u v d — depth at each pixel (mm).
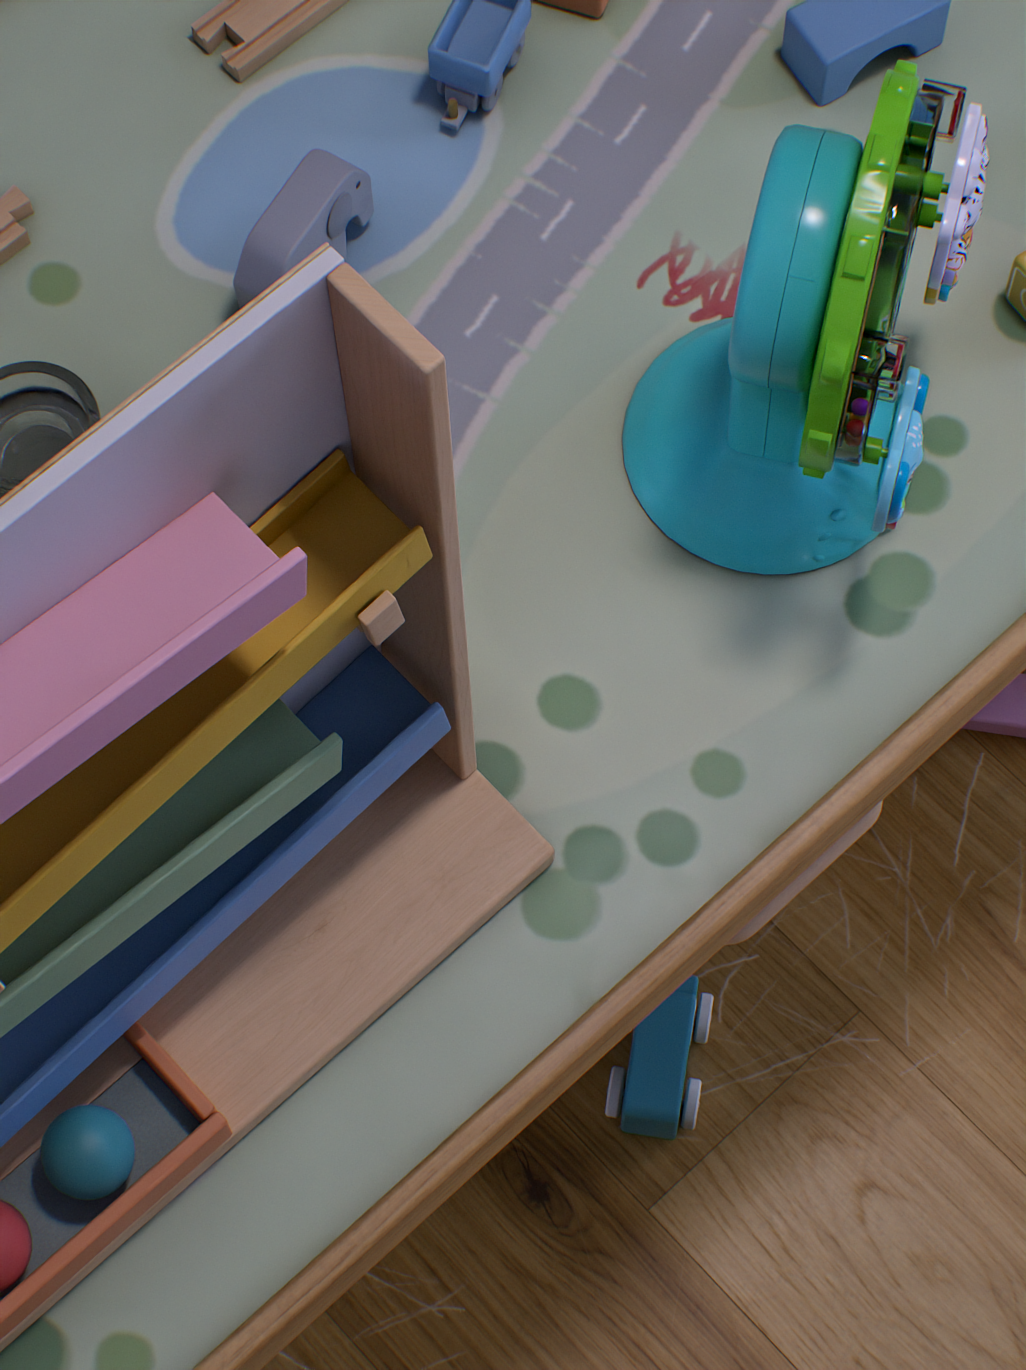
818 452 1200
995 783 1857
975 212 1157
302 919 1287
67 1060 1189
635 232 1448
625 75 1487
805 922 1822
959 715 1338
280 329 976
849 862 1838
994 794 1854
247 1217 1249
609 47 1494
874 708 1340
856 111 1475
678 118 1475
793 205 1182
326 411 1050
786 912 1825
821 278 1182
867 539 1368
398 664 1259
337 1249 1231
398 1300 1731
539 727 1340
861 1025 1794
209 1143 1229
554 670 1351
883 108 1168
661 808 1322
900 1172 1756
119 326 1432
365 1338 1722
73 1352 1227
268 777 1169
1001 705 1858
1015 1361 1708
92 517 975
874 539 1376
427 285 1438
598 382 1414
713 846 1314
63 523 963
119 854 1147
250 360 977
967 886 1829
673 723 1339
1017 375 1410
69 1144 1203
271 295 968
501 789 1328
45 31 1506
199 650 983
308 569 1081
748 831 1317
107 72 1495
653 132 1472
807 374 1215
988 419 1401
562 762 1333
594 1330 1721
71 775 1066
